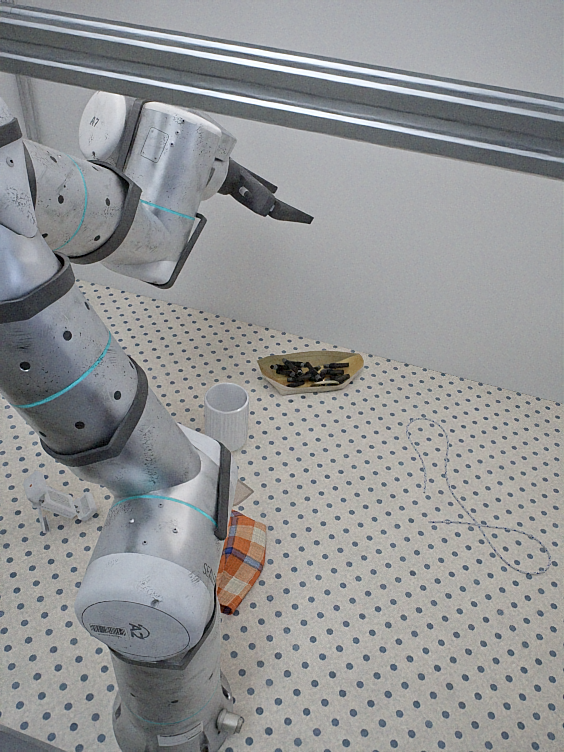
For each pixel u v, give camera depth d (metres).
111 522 0.622
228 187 1.000
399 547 1.101
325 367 1.405
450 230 1.225
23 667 0.915
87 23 0.243
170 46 0.227
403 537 1.116
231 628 0.978
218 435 1.190
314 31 1.081
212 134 0.808
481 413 1.352
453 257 1.257
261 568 1.043
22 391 0.527
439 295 1.319
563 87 1.019
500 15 0.985
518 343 1.331
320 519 1.132
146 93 0.239
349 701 0.911
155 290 1.549
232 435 1.190
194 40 0.235
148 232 0.772
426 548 1.103
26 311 0.483
